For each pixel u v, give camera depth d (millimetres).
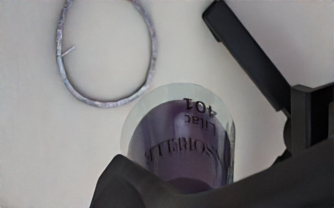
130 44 235
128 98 243
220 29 230
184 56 243
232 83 254
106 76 239
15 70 229
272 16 245
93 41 231
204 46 244
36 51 227
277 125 270
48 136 244
